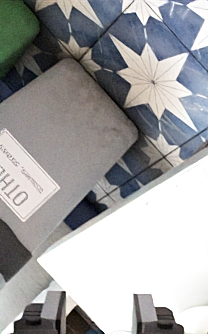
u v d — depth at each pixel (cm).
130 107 173.3
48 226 156.1
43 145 161.9
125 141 173.1
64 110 167.7
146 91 166.4
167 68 157.8
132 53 161.6
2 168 155.2
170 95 162.4
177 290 62.4
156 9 149.4
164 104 165.4
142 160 182.9
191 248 57.4
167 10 147.8
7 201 153.0
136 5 152.1
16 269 150.1
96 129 170.0
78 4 162.7
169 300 64.2
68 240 69.0
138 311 24.7
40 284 195.7
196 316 61.0
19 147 158.8
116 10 156.6
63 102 168.4
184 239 57.2
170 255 59.8
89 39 167.6
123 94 172.0
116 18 158.2
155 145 176.2
